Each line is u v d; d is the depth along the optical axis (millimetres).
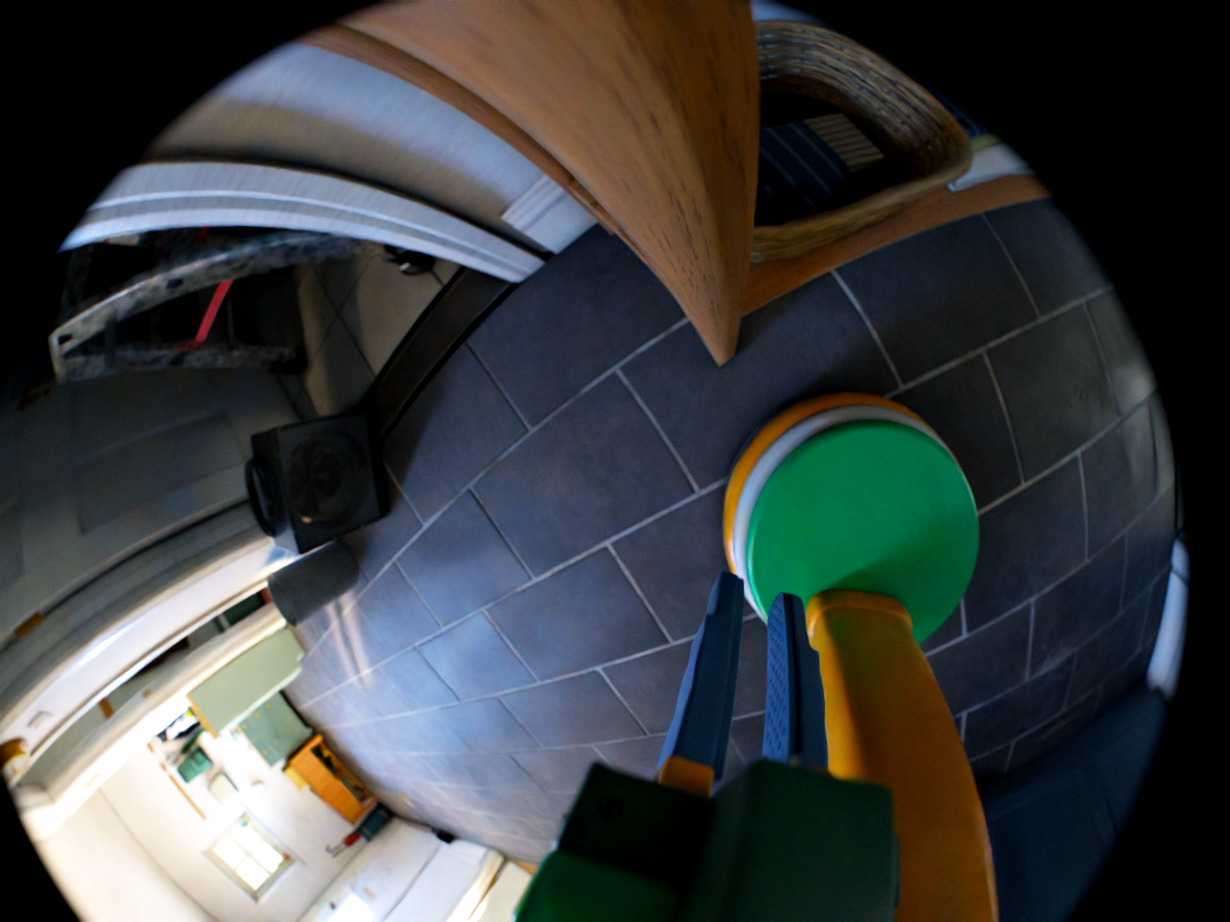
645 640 787
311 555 1013
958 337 287
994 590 408
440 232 316
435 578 972
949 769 156
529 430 678
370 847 2858
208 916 1068
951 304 266
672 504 635
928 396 364
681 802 61
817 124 111
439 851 2418
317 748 2985
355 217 218
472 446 741
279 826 2335
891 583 367
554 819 1427
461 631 1027
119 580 395
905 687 244
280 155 90
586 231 457
